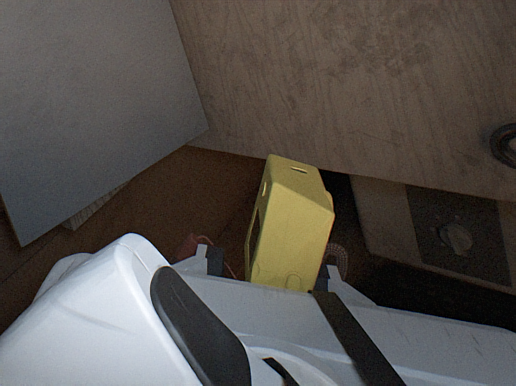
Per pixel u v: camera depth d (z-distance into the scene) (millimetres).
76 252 723
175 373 97
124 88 444
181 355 99
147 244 123
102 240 761
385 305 959
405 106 349
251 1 411
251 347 151
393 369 147
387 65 349
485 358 165
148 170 850
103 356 104
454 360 164
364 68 361
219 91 470
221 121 481
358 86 369
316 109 401
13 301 643
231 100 463
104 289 108
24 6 399
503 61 298
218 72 463
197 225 932
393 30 338
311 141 415
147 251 121
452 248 720
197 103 485
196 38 468
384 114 362
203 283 208
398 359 164
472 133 324
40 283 675
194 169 941
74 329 109
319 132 407
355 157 391
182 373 97
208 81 476
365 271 1105
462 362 163
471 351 169
